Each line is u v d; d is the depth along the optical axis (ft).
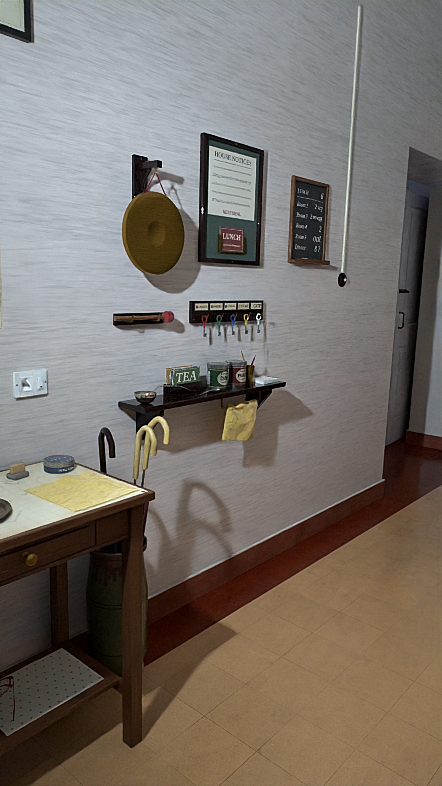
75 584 6.564
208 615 7.754
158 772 5.255
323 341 9.740
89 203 5.991
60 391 6.054
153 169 6.547
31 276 5.625
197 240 7.219
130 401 6.656
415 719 5.986
